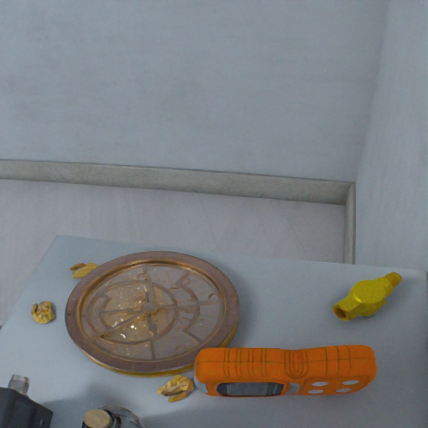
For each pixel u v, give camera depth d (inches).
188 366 13.82
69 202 53.12
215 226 48.60
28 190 55.49
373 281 15.06
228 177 49.71
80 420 12.94
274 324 15.47
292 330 15.22
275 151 45.93
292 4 32.04
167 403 13.37
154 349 14.44
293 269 17.29
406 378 13.30
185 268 17.04
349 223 43.19
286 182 48.61
